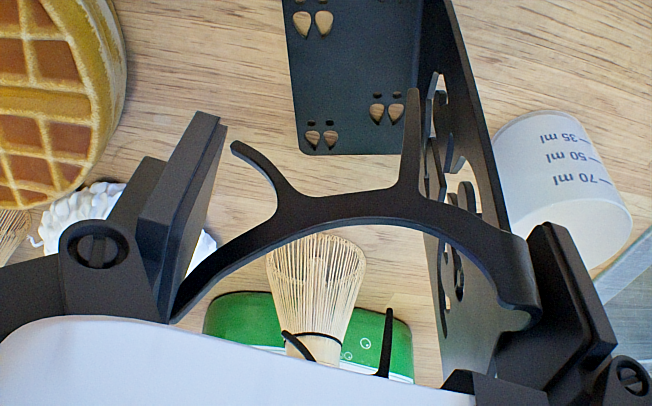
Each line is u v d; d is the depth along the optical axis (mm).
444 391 54
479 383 55
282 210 110
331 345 301
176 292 100
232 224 320
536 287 95
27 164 222
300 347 202
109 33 195
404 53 215
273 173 116
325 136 260
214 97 241
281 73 230
